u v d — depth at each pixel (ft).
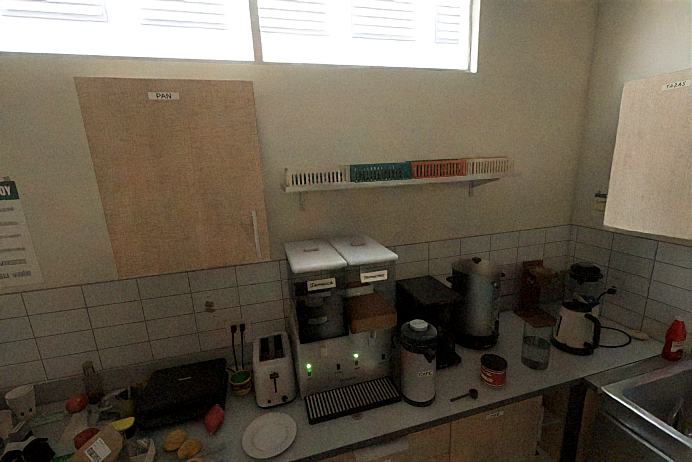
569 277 5.922
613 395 4.002
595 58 5.577
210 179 3.420
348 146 4.754
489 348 5.090
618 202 4.515
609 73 5.387
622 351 4.866
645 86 4.067
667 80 3.848
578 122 5.847
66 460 3.433
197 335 4.720
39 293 4.039
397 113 4.854
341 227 5.002
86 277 4.165
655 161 4.048
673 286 4.830
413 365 3.846
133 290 4.339
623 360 4.659
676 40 4.513
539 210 6.040
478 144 5.363
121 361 4.497
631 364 4.570
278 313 4.999
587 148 5.873
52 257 4.011
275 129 4.417
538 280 5.665
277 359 4.038
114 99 3.034
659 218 4.070
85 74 3.708
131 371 4.527
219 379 4.062
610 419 4.063
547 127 5.679
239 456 3.397
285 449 3.389
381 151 4.915
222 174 3.442
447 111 5.076
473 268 4.863
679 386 4.434
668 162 3.921
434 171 4.490
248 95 3.346
